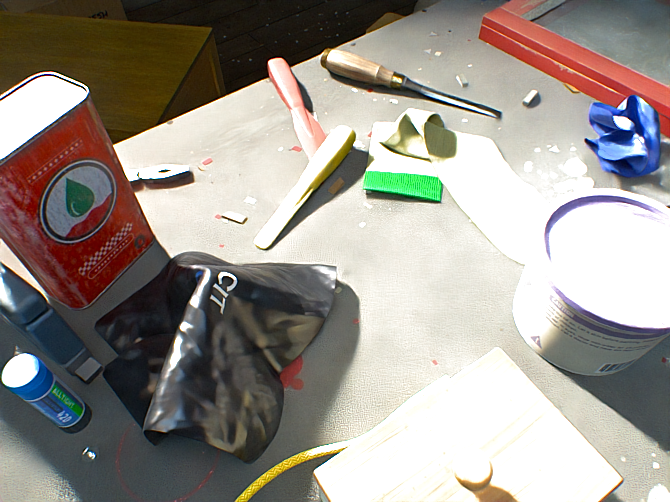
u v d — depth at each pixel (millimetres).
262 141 635
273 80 678
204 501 390
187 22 2467
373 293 499
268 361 440
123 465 407
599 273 389
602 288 381
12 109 392
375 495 327
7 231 404
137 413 411
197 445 415
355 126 648
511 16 731
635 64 715
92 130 416
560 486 328
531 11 740
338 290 501
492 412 358
